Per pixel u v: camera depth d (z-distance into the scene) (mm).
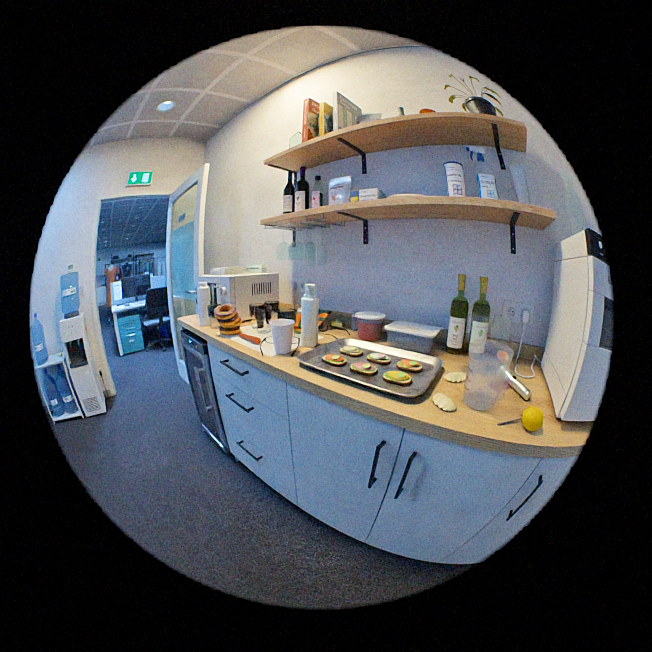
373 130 756
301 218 1090
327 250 1283
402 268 1037
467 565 329
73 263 1220
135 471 944
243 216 1730
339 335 1080
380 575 491
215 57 579
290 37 521
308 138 926
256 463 1077
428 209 752
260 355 836
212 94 1157
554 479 200
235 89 1180
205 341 1189
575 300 313
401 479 488
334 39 570
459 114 481
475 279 831
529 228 617
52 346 1031
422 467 487
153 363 2696
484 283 711
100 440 1040
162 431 1465
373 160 999
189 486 1011
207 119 1594
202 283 1152
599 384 168
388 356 821
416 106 754
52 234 818
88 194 1136
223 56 605
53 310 1043
